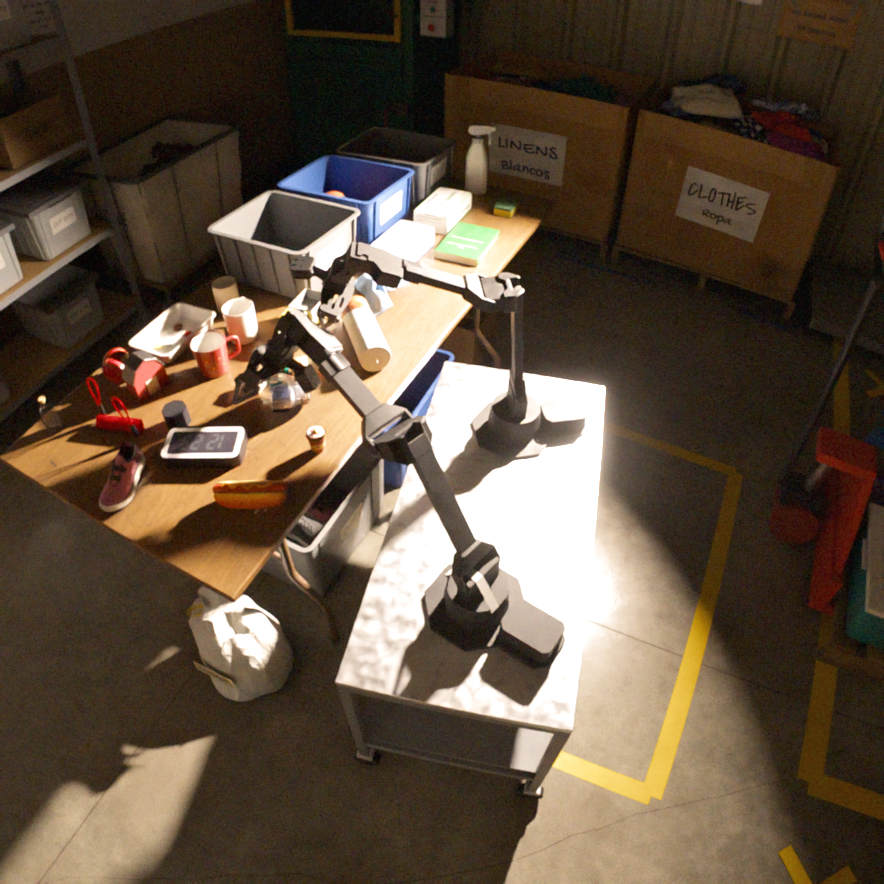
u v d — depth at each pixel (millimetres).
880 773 1550
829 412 2621
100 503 1222
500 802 1555
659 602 1978
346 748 1648
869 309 1526
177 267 2871
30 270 2292
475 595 1233
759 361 2848
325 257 1727
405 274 1274
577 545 1426
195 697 1723
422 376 2452
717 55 3026
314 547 1745
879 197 3099
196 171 2701
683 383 2715
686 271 3378
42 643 1798
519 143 3156
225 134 2753
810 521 2023
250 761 1606
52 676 1726
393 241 1859
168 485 1290
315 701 1738
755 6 2760
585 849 1465
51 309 2403
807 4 2610
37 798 1469
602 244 3335
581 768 1617
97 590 1946
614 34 3196
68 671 1743
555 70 3445
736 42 2936
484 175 2189
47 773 1521
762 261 2966
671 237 3139
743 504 2257
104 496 1219
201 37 2983
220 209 2983
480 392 1768
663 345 2898
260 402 1467
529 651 1216
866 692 1731
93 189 2546
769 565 2071
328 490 2264
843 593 1859
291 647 1851
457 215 2047
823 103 2906
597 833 1493
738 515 2221
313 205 1837
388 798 1557
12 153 1990
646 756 1636
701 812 1518
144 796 1511
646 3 3008
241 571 1155
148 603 1927
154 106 2919
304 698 1743
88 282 2541
